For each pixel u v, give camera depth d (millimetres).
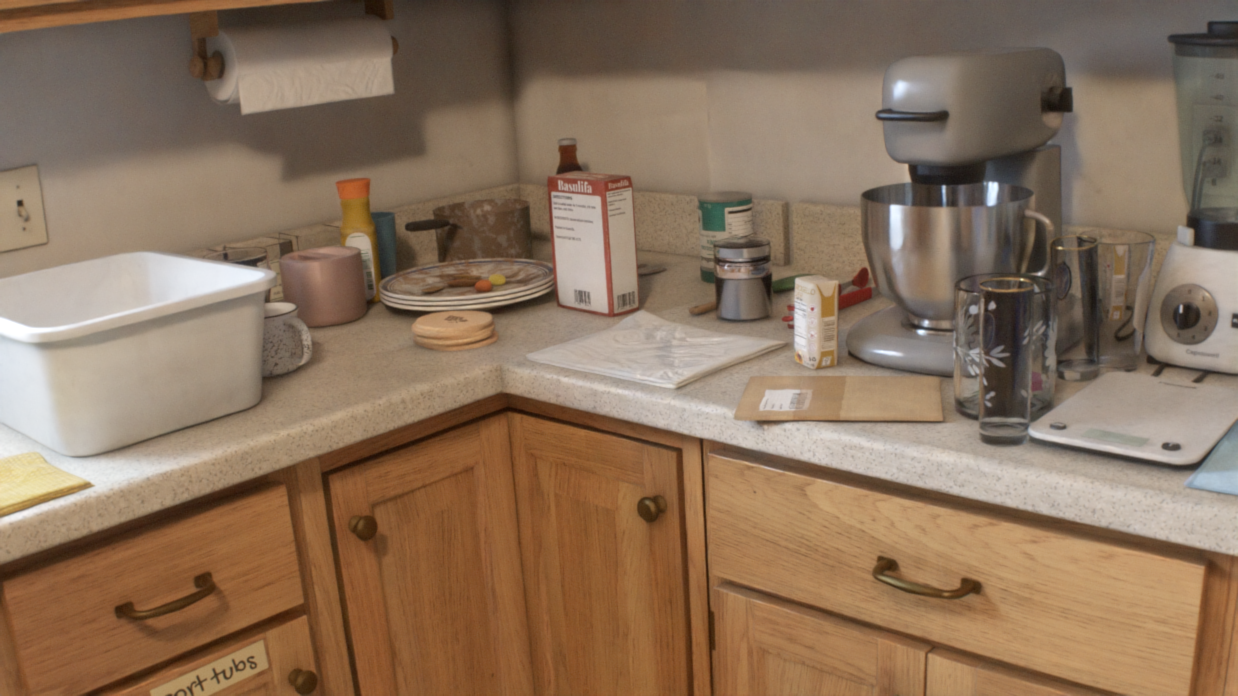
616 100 2203
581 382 1479
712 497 1414
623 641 1602
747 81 2005
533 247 2310
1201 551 1053
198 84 1899
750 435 1320
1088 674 1135
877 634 1307
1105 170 1635
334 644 1490
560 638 1693
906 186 1534
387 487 1519
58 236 1763
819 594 1340
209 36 1730
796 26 1918
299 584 1419
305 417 1404
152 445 1335
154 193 1870
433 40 2222
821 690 1374
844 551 1304
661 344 1595
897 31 1802
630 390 1430
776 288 1835
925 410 1273
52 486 1200
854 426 1263
